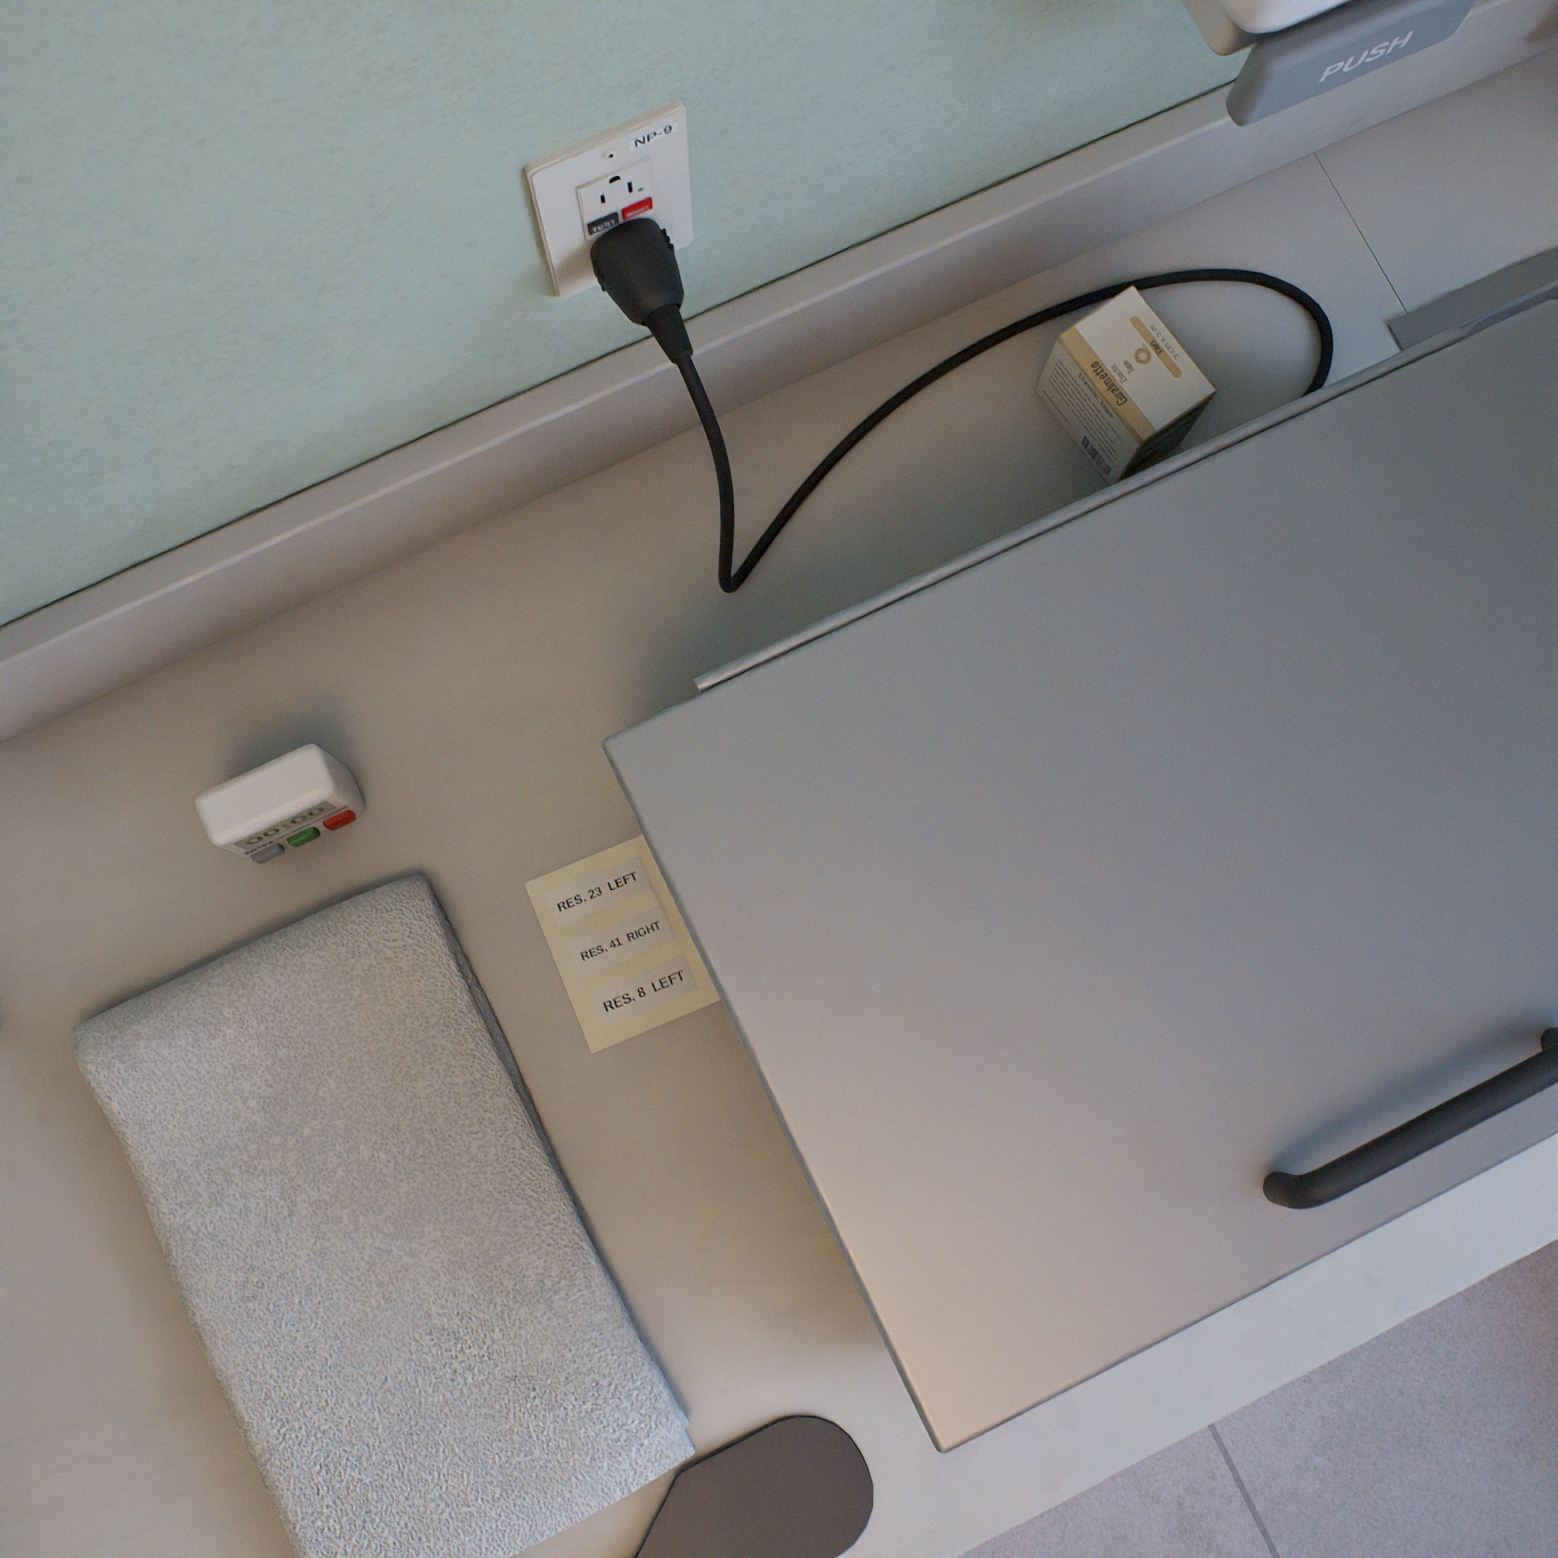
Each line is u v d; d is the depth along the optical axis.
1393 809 0.732
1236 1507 1.713
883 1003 0.713
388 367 0.761
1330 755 0.735
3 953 0.894
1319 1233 0.701
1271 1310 0.876
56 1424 0.854
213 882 0.903
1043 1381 0.689
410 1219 0.856
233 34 0.513
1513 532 0.754
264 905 0.901
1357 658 0.743
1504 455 0.760
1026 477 0.950
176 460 0.751
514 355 0.809
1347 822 0.730
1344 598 0.747
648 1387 0.847
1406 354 0.772
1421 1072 0.713
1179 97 0.878
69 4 0.470
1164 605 0.745
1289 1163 0.705
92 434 0.696
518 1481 0.833
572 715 0.922
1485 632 0.746
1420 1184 0.705
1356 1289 0.878
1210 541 0.751
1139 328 0.886
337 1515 0.828
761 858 0.723
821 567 0.939
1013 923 0.720
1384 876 0.727
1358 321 0.970
